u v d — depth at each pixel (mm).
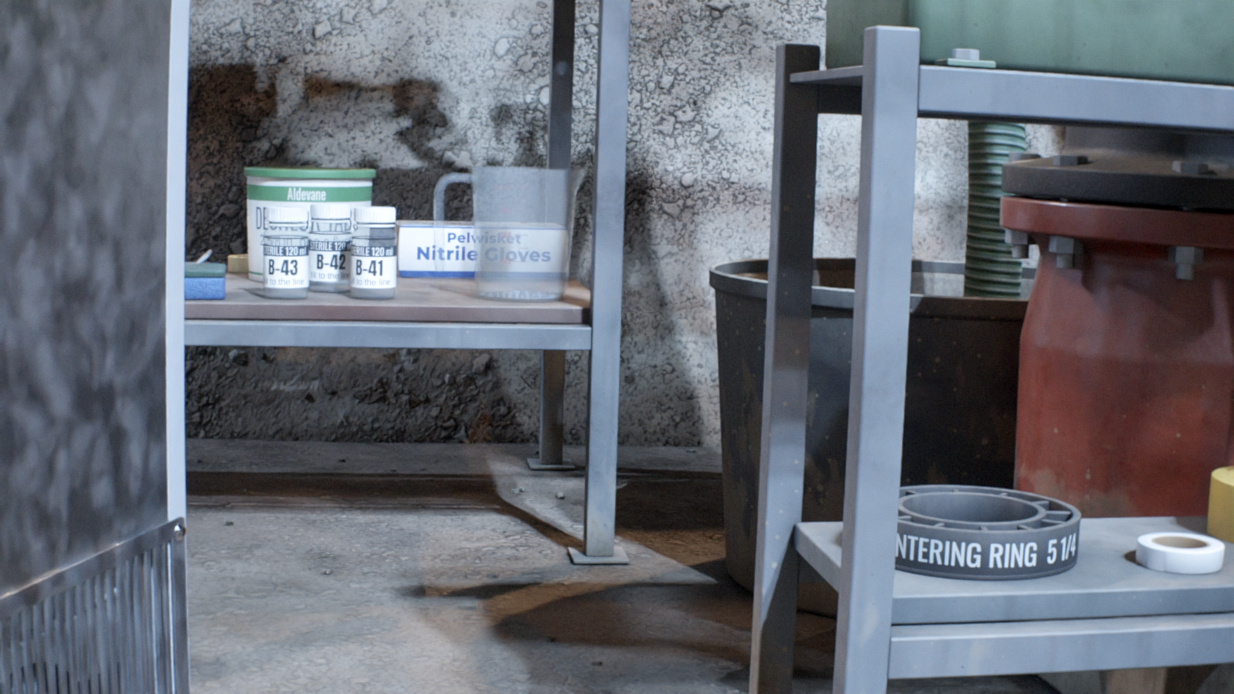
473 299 1922
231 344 1795
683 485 2305
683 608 1699
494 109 2798
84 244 780
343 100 2782
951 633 968
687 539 1997
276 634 1557
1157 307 1307
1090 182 1299
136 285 833
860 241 941
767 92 2849
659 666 1508
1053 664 974
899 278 931
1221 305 1297
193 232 2679
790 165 1132
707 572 1846
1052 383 1370
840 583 971
